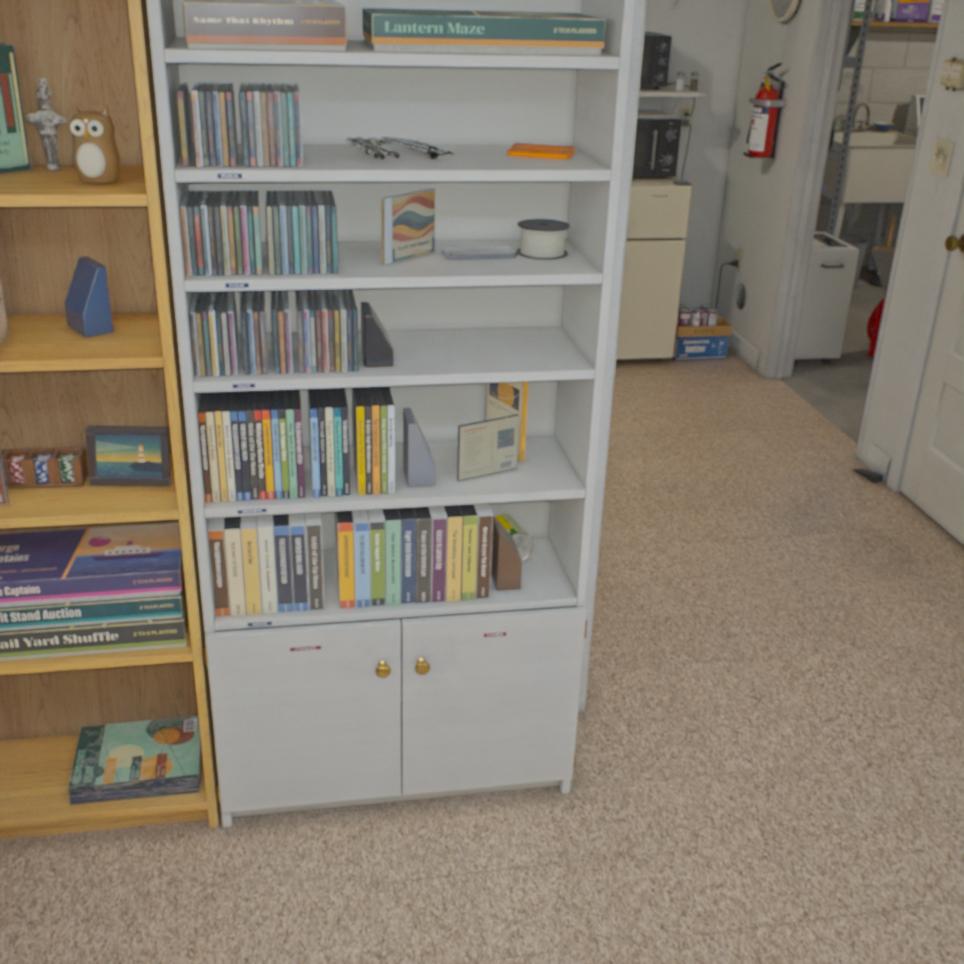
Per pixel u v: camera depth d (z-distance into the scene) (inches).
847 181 251.00
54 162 79.76
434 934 87.38
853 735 111.54
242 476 85.00
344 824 98.05
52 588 86.13
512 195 88.79
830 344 211.91
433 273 79.94
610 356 96.93
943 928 89.47
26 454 86.98
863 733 111.88
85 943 85.58
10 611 86.02
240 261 77.36
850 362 216.16
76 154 74.82
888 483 164.98
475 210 88.79
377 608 90.92
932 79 149.88
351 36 81.61
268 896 90.36
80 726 103.28
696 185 220.39
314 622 89.85
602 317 82.69
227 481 84.27
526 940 87.12
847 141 212.26
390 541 88.75
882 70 265.00
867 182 251.91
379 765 96.39
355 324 80.72
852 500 160.48
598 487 102.44
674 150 199.21
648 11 204.47
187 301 78.30
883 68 264.89
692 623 129.45
